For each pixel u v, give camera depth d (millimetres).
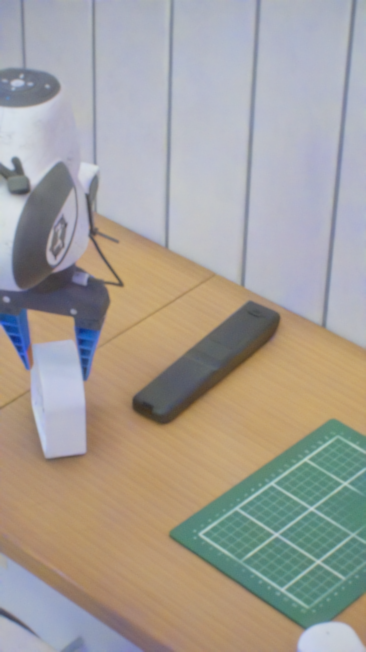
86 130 1866
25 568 1453
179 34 1692
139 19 1723
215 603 1390
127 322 1726
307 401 1623
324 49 1566
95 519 1473
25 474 1521
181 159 1777
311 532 1461
